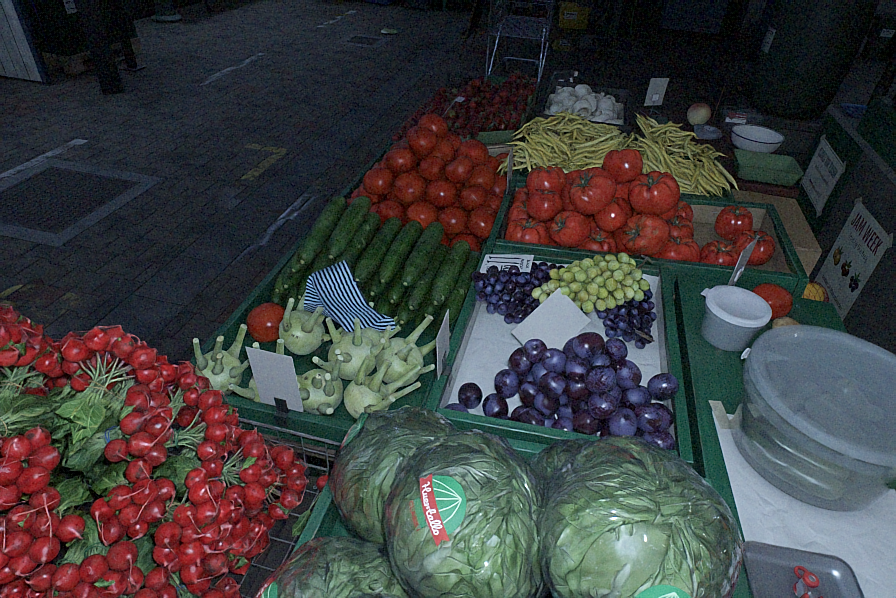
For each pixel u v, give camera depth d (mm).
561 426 799
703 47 6881
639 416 770
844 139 2123
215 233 2866
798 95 3621
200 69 5022
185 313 2355
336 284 1108
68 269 2551
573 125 1494
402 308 1144
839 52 3439
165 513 715
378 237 1206
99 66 4251
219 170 3439
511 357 873
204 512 679
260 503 797
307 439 962
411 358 1040
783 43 3549
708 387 876
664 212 1139
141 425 695
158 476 815
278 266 1292
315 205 3159
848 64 3526
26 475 610
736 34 7401
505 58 5419
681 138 1486
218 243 2796
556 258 1152
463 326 973
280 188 3300
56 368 766
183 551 668
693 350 944
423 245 1189
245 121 4099
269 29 6342
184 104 4303
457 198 1468
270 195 3225
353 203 1239
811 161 2371
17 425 692
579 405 816
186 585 709
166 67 5018
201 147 3693
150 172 3364
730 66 6212
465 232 1453
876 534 689
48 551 596
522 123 1946
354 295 1107
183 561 667
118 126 3890
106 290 2447
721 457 769
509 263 1115
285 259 1316
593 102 1888
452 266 1172
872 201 1851
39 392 803
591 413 764
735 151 1763
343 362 974
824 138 2292
